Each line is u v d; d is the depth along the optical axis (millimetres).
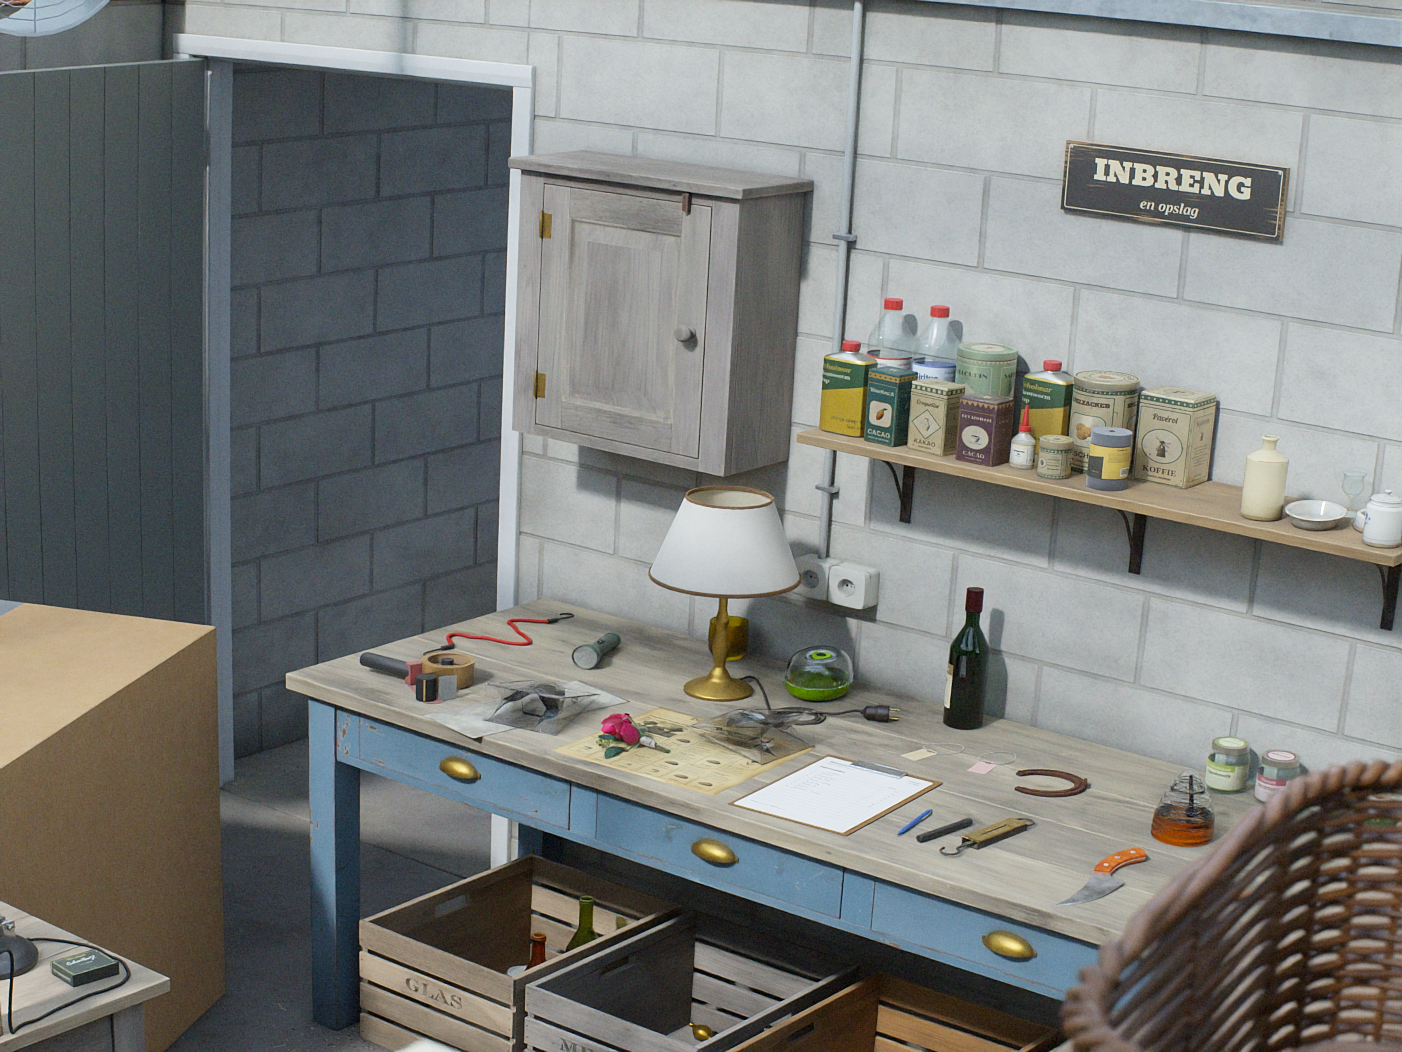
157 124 5645
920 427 4498
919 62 4564
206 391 6022
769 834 4201
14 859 4226
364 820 6191
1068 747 4624
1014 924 3978
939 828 4179
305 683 4829
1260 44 4147
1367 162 4079
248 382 6273
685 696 4826
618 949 4896
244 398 6276
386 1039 4999
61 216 5497
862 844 4134
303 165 6238
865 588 4848
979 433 4415
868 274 4739
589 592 5349
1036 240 4501
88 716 4449
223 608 6239
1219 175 4236
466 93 6627
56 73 5386
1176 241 4330
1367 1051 779
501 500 5428
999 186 4522
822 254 4792
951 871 4035
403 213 6555
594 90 5038
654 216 4757
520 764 4571
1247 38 4159
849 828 4189
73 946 3817
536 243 4951
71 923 4467
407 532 6863
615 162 4901
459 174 6682
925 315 4681
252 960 5375
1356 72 4053
